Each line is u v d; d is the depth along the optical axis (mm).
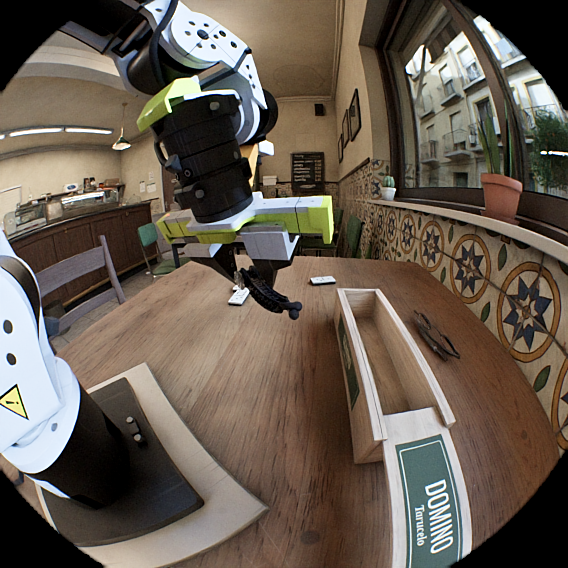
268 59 1580
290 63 1682
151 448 93
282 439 134
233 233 164
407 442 81
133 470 72
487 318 253
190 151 114
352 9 405
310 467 109
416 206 531
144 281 2469
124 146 2249
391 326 210
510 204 190
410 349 155
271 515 72
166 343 247
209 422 147
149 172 3845
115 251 2315
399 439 85
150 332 267
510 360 142
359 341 173
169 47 52
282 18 779
